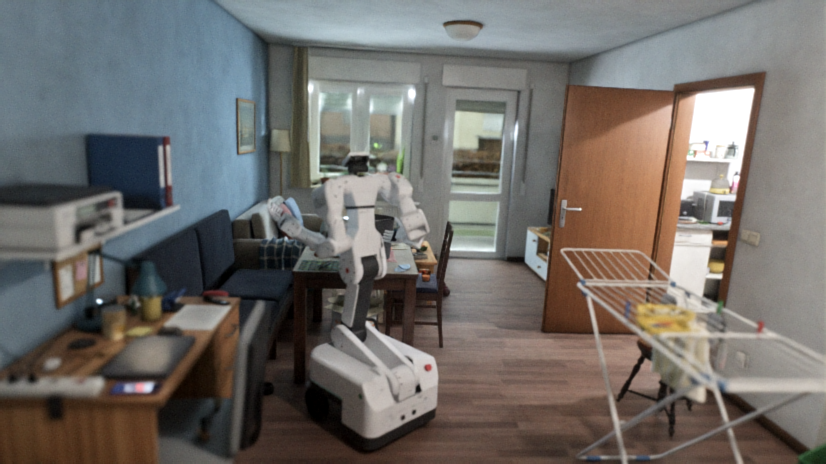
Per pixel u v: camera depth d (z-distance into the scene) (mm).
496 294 5302
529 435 2845
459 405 3120
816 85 2773
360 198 2734
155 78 2941
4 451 1623
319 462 2530
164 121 3087
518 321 4568
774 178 3042
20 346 1868
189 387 2239
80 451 1643
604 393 3355
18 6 1802
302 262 3307
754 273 3177
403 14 4093
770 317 3039
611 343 4180
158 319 2270
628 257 4252
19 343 1862
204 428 1893
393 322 3898
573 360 3827
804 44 2859
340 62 6055
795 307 2864
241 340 1727
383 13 4092
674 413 2886
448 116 6370
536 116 6372
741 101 4851
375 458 2582
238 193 4849
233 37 4513
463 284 5591
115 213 1857
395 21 4376
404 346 3000
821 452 2422
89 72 2262
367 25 4609
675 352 2162
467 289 5421
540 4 3568
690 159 4693
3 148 1751
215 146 4098
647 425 3003
